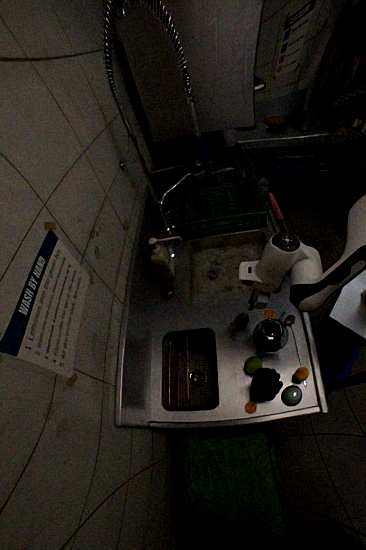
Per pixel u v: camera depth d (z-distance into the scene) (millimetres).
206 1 841
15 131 378
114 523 504
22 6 494
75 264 556
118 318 762
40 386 356
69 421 404
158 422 746
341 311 821
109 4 543
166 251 1066
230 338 914
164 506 779
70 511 392
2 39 419
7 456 299
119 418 574
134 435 661
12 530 317
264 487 728
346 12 1725
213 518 724
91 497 436
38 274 410
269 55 1815
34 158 410
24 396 322
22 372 326
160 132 1245
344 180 1984
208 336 1010
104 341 645
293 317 880
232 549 920
